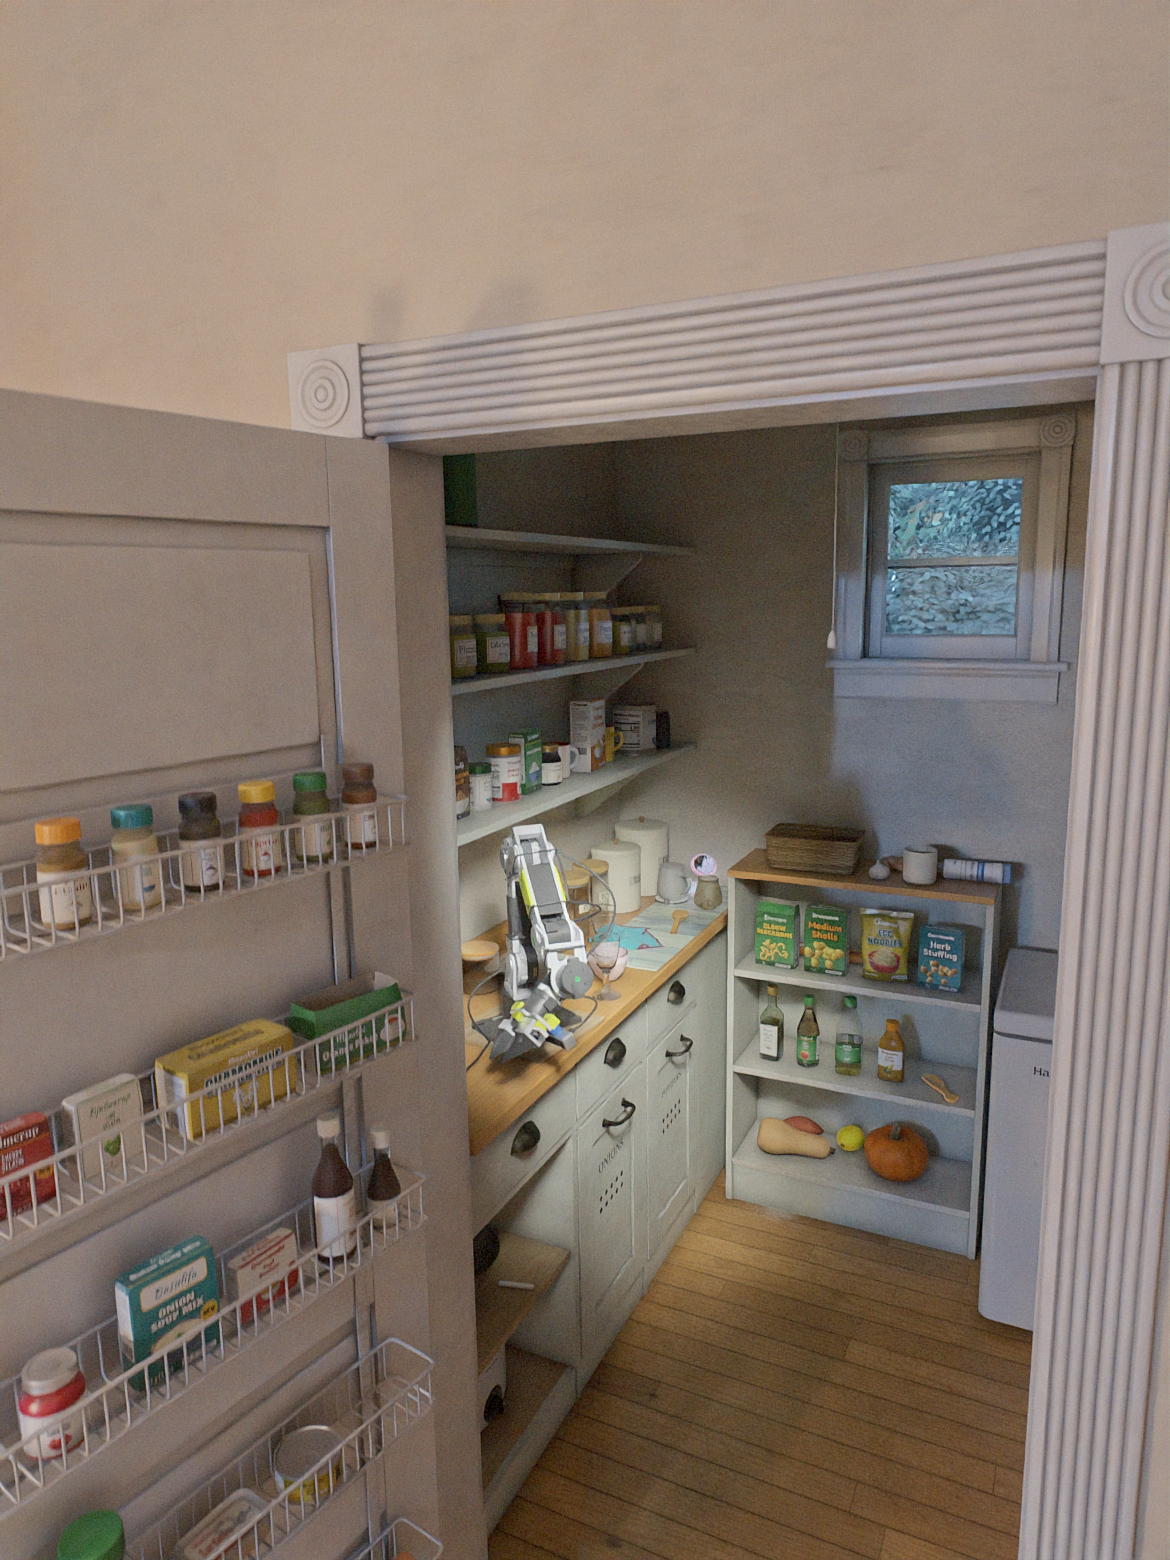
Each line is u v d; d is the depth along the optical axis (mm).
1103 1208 1105
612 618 3285
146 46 1430
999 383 1039
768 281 1120
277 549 1228
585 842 3207
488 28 1211
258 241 1401
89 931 1074
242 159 1391
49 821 980
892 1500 2105
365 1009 1286
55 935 942
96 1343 1122
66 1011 1062
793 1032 3257
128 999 1117
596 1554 1997
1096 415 1006
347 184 1327
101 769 1069
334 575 1287
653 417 1202
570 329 1208
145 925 1125
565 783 2594
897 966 2881
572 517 2992
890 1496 2114
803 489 2997
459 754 2180
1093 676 1026
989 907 2679
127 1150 1058
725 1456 2218
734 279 1135
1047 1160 1143
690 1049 2934
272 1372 1321
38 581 1000
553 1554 1999
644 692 3319
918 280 1039
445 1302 1667
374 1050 1283
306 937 1308
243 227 1408
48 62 1511
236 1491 1267
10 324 1633
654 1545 2014
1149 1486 1152
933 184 1035
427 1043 1573
